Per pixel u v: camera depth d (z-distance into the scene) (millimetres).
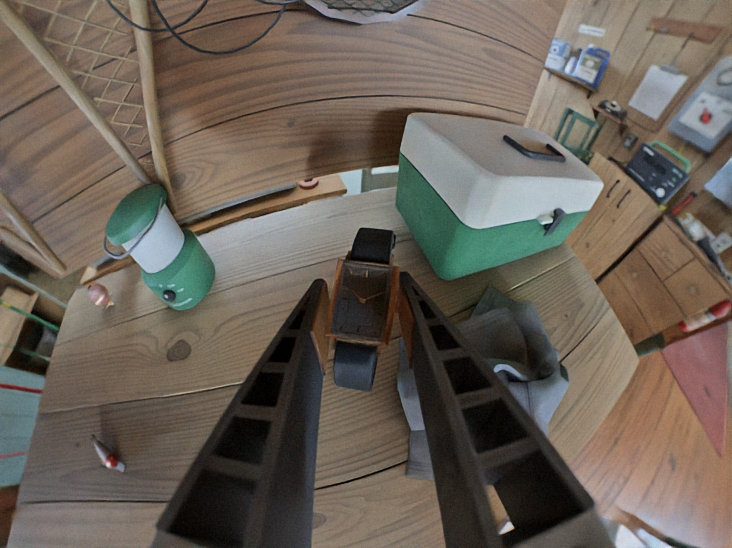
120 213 163
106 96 125
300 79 242
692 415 577
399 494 181
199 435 198
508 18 193
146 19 81
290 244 370
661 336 773
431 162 267
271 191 470
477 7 180
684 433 531
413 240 384
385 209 425
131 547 86
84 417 159
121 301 286
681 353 869
